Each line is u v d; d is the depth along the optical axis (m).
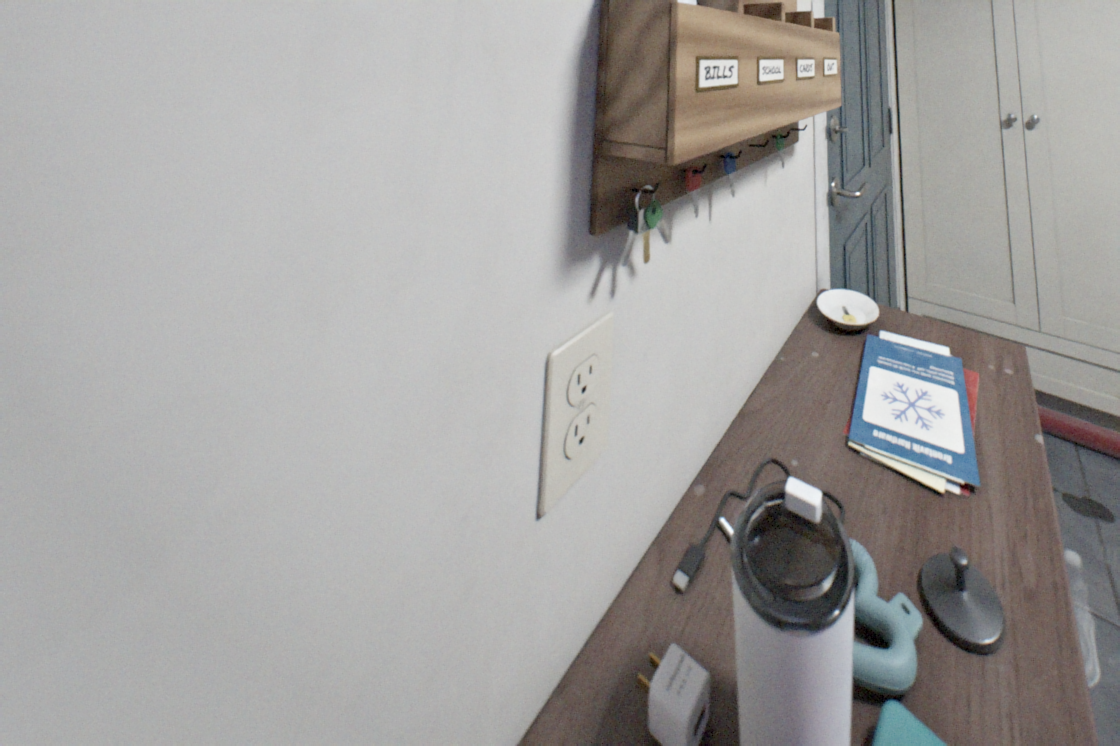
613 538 0.385
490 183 0.308
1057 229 1.554
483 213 0.302
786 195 0.771
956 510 0.444
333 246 0.232
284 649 0.207
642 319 0.434
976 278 1.658
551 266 0.347
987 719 0.304
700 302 0.522
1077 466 1.322
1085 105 1.557
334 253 0.232
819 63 0.681
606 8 0.403
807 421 0.552
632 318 0.422
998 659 0.334
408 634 0.250
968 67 1.759
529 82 0.340
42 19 0.163
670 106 0.351
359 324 0.239
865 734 0.297
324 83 0.233
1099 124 1.531
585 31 0.392
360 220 0.242
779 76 0.534
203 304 0.192
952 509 0.445
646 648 0.339
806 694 0.249
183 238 0.189
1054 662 0.333
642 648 0.339
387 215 0.253
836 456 0.503
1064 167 1.566
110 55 0.175
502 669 0.295
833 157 1.045
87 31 0.171
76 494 0.163
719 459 0.499
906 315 0.781
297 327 0.218
